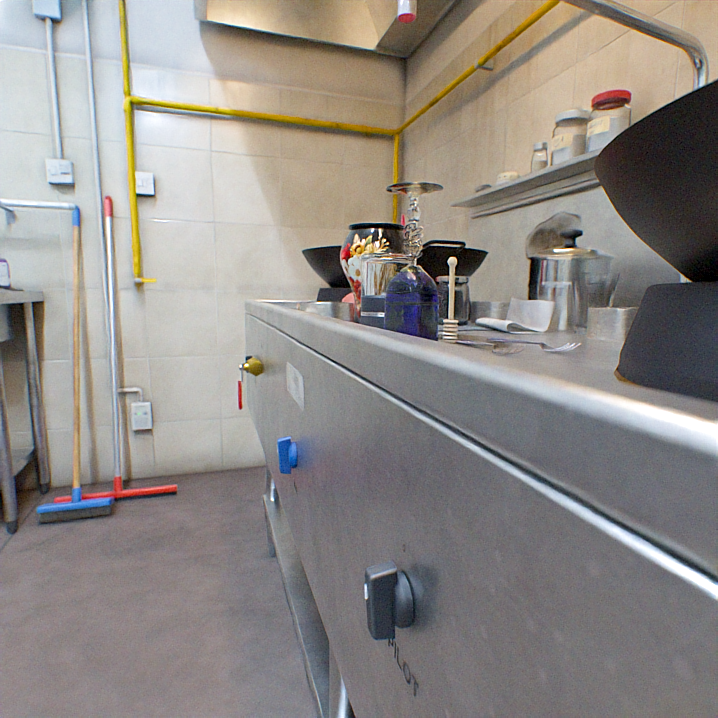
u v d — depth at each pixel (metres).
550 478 0.160
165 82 1.957
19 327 1.928
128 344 2.063
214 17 1.922
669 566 0.118
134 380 2.093
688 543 0.113
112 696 1.007
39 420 1.940
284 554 1.196
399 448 0.285
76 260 1.884
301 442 0.603
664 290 0.301
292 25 2.017
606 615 0.137
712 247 0.268
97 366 2.039
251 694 1.016
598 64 1.160
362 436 0.355
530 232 1.346
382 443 0.314
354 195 2.273
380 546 0.325
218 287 2.143
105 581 1.401
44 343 1.964
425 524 0.254
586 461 0.142
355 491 0.378
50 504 1.756
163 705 0.986
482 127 1.649
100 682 1.042
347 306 0.785
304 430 0.580
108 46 1.882
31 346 1.890
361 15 2.098
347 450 0.397
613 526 0.136
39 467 1.962
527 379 0.172
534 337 0.698
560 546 0.155
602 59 1.148
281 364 0.748
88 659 1.106
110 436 2.097
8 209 1.819
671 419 0.118
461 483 0.215
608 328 0.662
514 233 1.416
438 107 1.949
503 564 0.186
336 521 0.442
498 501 0.187
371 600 0.274
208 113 2.024
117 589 1.365
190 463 2.224
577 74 1.225
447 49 1.873
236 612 1.274
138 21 1.900
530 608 0.171
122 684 1.037
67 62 1.844
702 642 0.110
